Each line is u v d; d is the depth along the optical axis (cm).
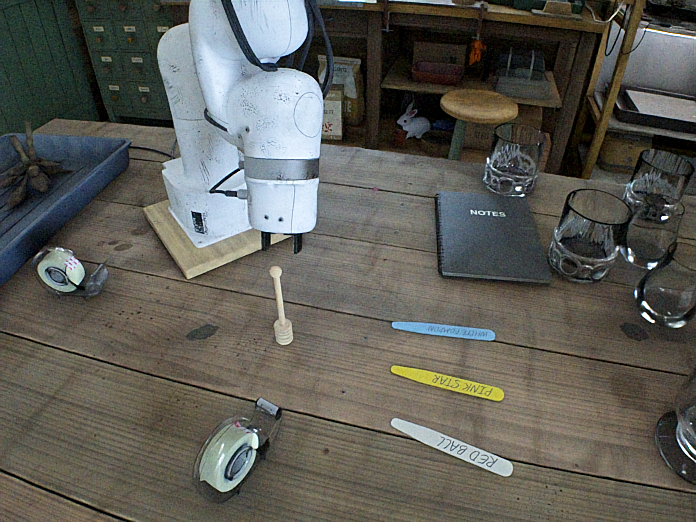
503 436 45.8
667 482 41.3
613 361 52.8
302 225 48.1
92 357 53.4
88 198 78.1
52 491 41.3
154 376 51.9
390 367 52.5
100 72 259.1
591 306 59.7
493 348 54.5
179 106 57.8
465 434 46.1
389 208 77.1
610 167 228.0
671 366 51.9
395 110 266.5
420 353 54.0
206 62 44.0
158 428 46.4
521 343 55.0
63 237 71.2
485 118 167.7
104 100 271.1
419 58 229.6
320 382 51.0
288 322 54.2
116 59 251.2
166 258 67.2
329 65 44.1
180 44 53.3
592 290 62.0
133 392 49.6
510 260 65.0
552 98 200.1
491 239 68.7
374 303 60.2
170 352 54.0
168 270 65.1
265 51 41.0
